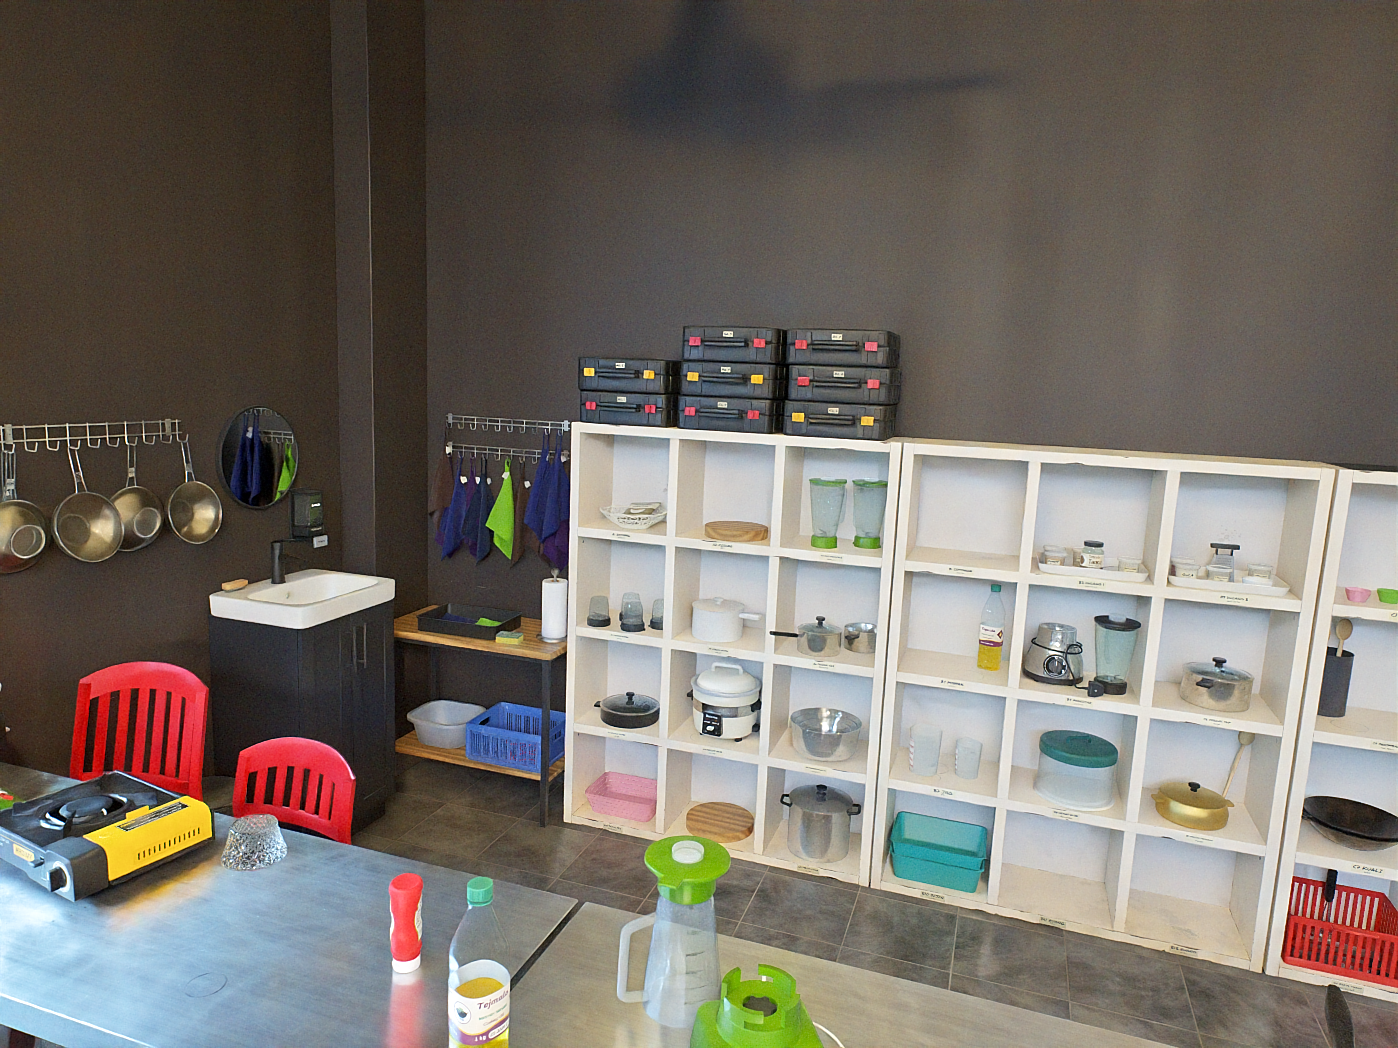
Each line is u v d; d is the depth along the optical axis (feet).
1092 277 10.408
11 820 6.102
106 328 9.294
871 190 11.057
